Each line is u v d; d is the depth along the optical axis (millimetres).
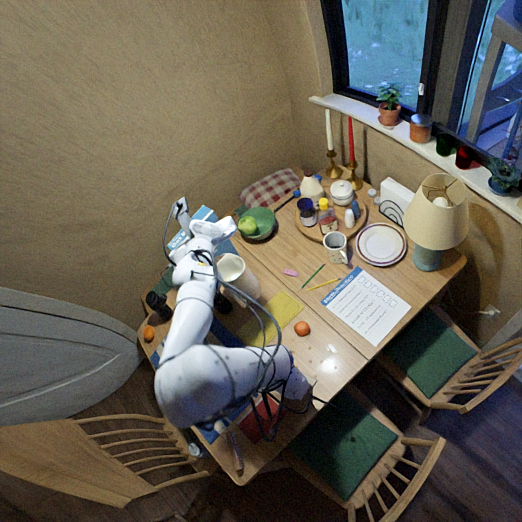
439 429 1810
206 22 1080
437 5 781
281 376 753
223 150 1356
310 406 1086
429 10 793
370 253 1298
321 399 1089
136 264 1355
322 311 1209
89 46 999
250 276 1116
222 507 1588
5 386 1439
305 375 1112
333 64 1109
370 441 1311
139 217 1217
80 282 1243
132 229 1227
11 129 1011
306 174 1181
